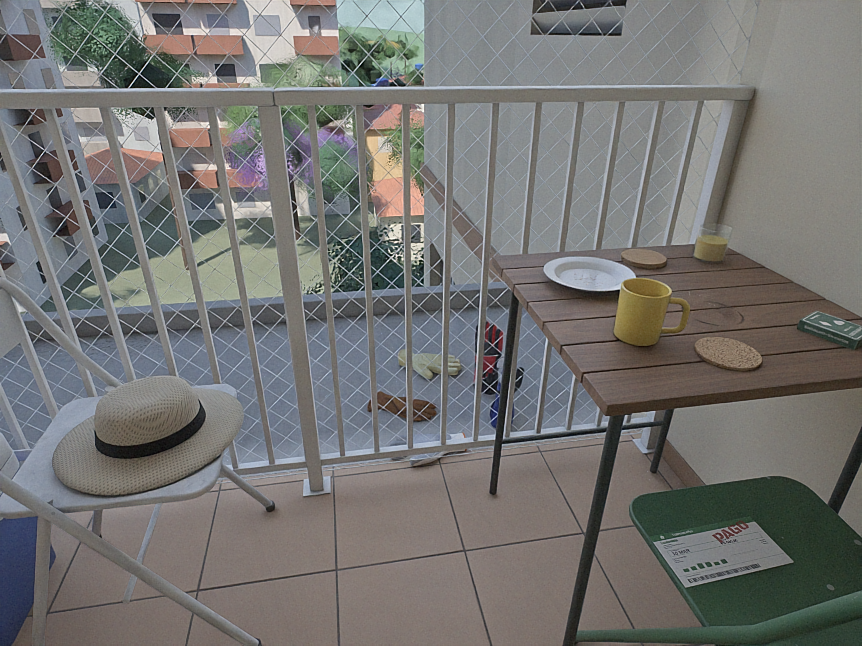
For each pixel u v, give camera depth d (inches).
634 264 48.38
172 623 49.26
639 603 51.38
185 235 47.53
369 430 73.42
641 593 52.30
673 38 60.78
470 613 50.35
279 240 48.76
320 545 56.89
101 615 49.88
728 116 51.27
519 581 53.34
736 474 56.25
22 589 49.17
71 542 56.97
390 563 55.05
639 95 48.06
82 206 45.12
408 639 48.16
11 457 48.69
